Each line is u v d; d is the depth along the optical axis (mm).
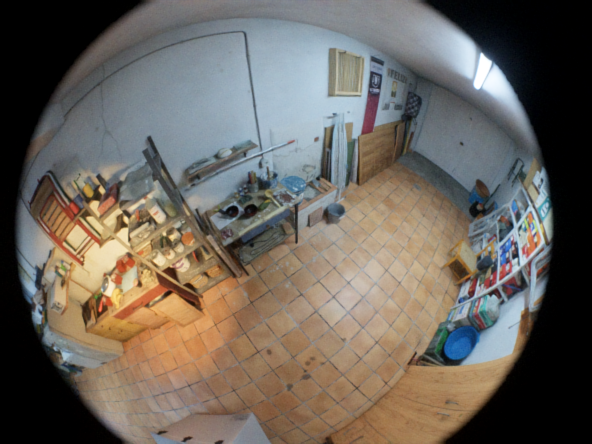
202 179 1279
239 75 876
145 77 472
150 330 1466
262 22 543
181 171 1158
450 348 903
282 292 1827
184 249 1229
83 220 628
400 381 918
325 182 2220
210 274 1749
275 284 1890
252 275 1971
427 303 1496
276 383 1195
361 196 2694
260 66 892
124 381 812
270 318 1650
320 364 1302
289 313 1675
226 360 1350
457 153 2426
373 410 749
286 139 1590
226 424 663
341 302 1702
